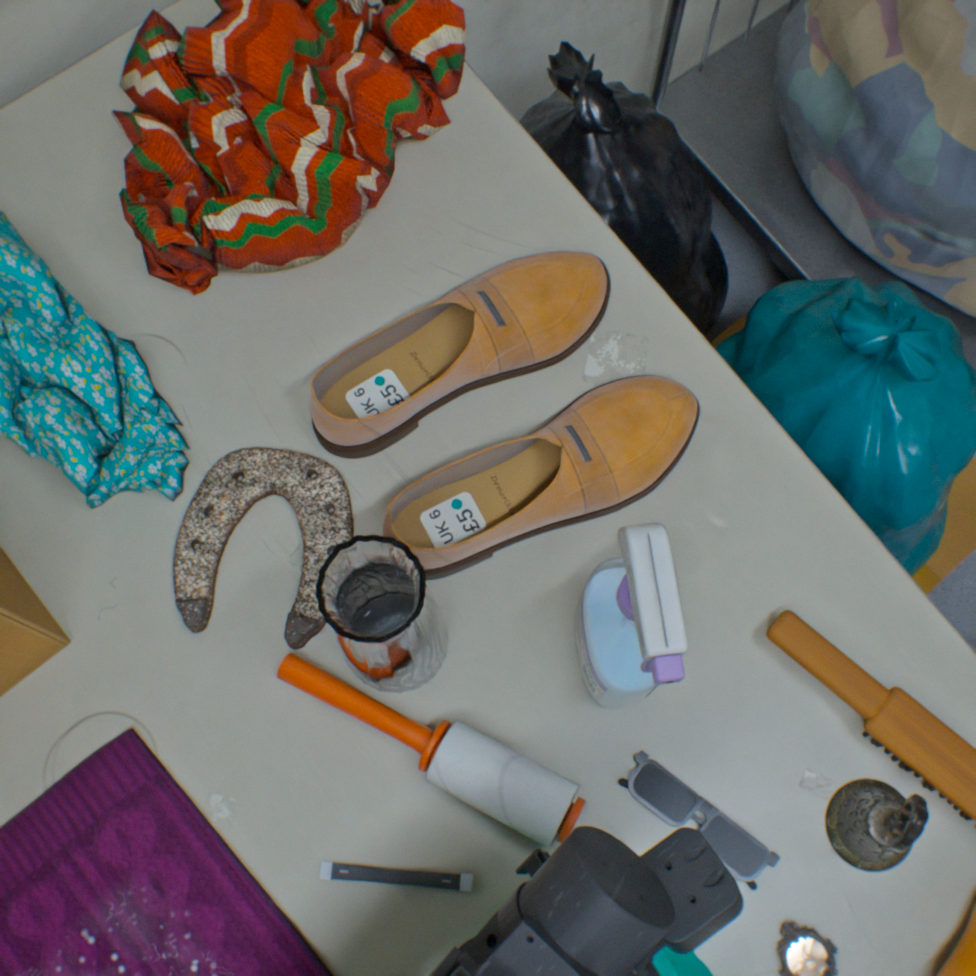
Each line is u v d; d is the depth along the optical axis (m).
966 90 1.410
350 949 0.873
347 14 1.030
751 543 0.955
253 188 0.957
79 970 0.856
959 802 0.869
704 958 0.871
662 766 0.900
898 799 0.894
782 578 0.947
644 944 0.548
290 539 0.957
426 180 1.044
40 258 0.985
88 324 0.938
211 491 0.957
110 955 0.858
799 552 0.953
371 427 0.925
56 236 1.030
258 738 0.914
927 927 0.876
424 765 0.873
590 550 0.954
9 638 0.848
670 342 1.002
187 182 0.947
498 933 0.581
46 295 0.933
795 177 1.825
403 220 1.034
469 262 1.023
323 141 0.962
